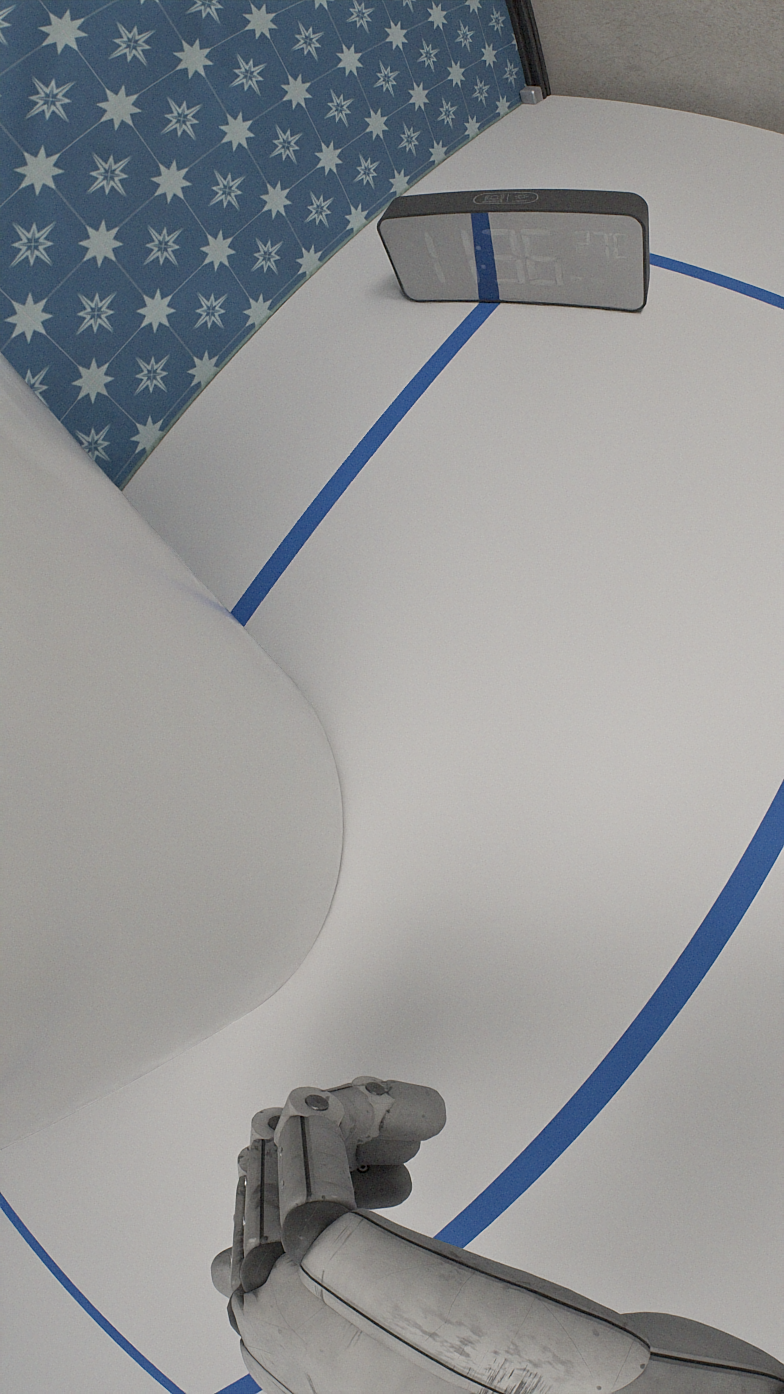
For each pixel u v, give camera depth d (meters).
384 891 0.254
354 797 0.271
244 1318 0.059
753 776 0.217
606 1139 0.190
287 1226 0.066
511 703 0.261
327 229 0.393
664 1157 0.179
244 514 0.346
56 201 0.237
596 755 0.242
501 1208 0.192
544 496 0.286
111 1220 0.237
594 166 0.364
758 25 0.242
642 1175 0.179
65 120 0.205
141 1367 0.194
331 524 0.322
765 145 0.321
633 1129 0.188
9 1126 0.088
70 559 0.101
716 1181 0.167
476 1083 0.215
